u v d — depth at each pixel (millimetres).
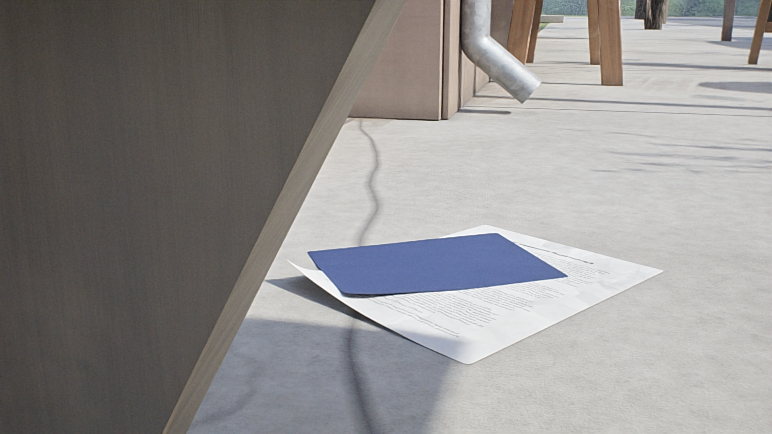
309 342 544
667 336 556
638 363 513
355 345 540
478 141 1388
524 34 2474
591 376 495
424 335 554
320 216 877
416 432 428
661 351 531
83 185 243
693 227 840
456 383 485
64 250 251
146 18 223
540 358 520
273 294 635
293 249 755
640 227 839
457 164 1178
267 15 215
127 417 264
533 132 1495
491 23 2516
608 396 469
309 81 217
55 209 248
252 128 225
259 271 261
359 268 697
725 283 666
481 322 579
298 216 876
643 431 429
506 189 1015
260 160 227
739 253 749
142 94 230
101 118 235
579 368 506
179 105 228
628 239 794
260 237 235
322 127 229
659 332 563
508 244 771
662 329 569
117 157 238
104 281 251
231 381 486
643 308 609
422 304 610
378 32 228
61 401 269
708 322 582
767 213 900
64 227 249
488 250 752
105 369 260
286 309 604
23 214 252
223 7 217
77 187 244
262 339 548
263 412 448
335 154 1255
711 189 1022
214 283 241
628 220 867
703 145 1363
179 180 235
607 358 521
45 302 259
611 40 2421
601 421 440
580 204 938
